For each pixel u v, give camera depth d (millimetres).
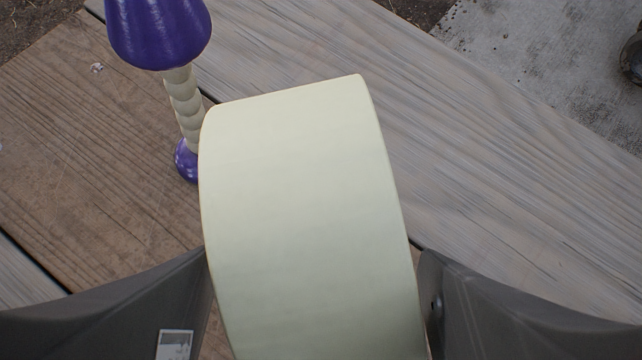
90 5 400
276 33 396
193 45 217
